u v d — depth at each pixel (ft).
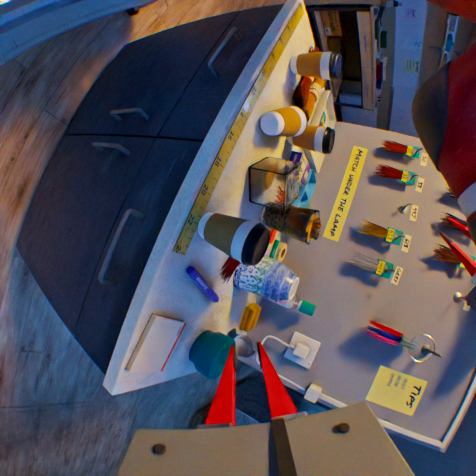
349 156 2.522
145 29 2.969
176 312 1.370
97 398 4.404
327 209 2.482
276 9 1.504
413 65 7.413
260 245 1.183
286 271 1.750
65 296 1.559
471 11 0.543
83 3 1.657
